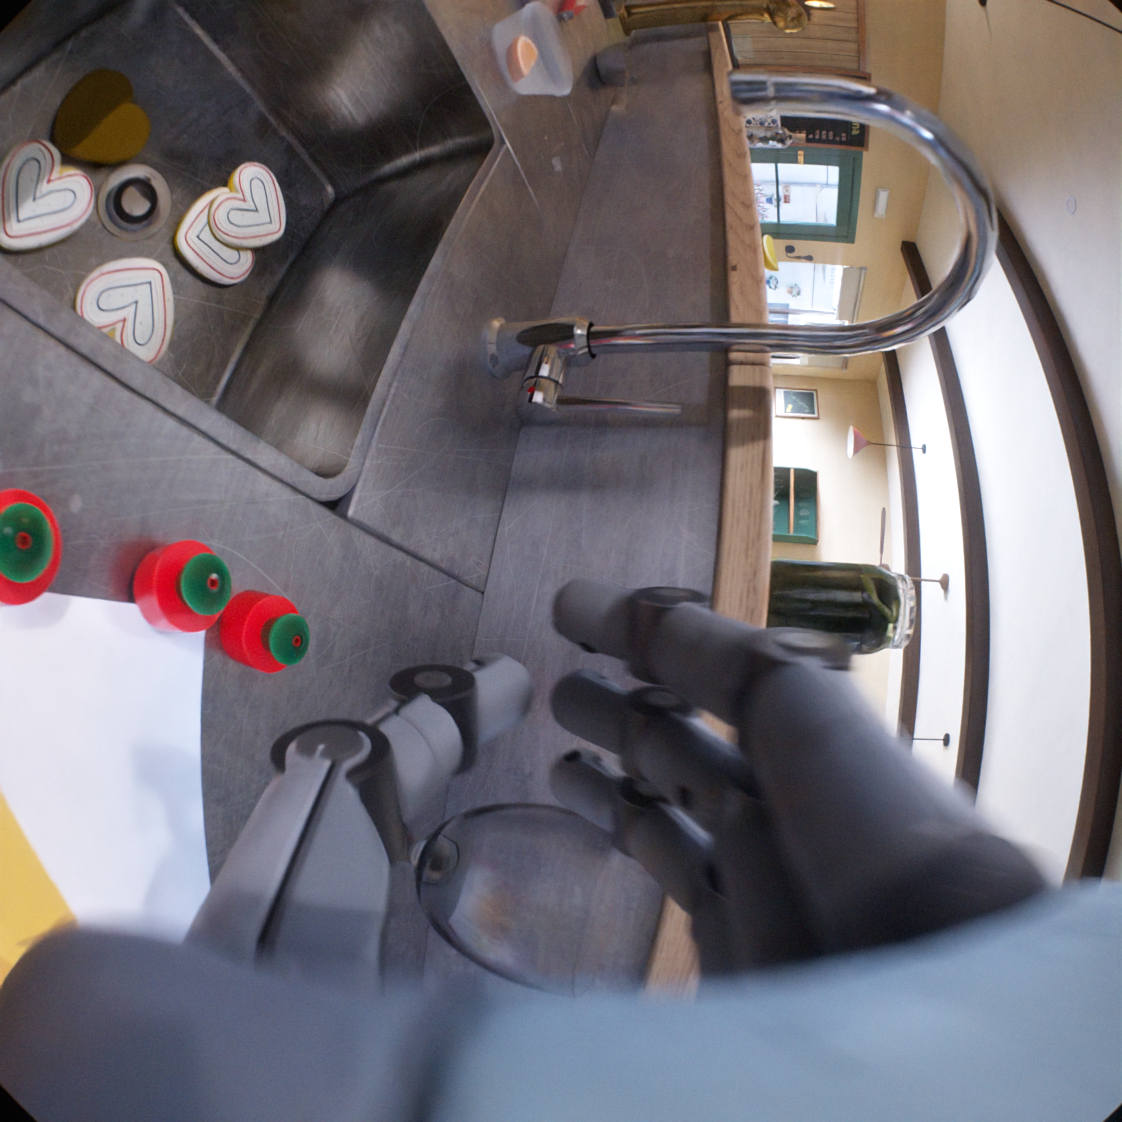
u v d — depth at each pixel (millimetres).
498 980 308
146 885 126
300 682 231
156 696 148
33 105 89
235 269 318
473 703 87
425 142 349
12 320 77
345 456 260
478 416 381
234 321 339
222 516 183
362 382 276
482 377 380
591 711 91
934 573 3466
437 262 304
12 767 83
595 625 88
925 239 3019
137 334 249
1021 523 2058
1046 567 1773
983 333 2342
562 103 454
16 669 91
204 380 324
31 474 98
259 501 202
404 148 355
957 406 2808
